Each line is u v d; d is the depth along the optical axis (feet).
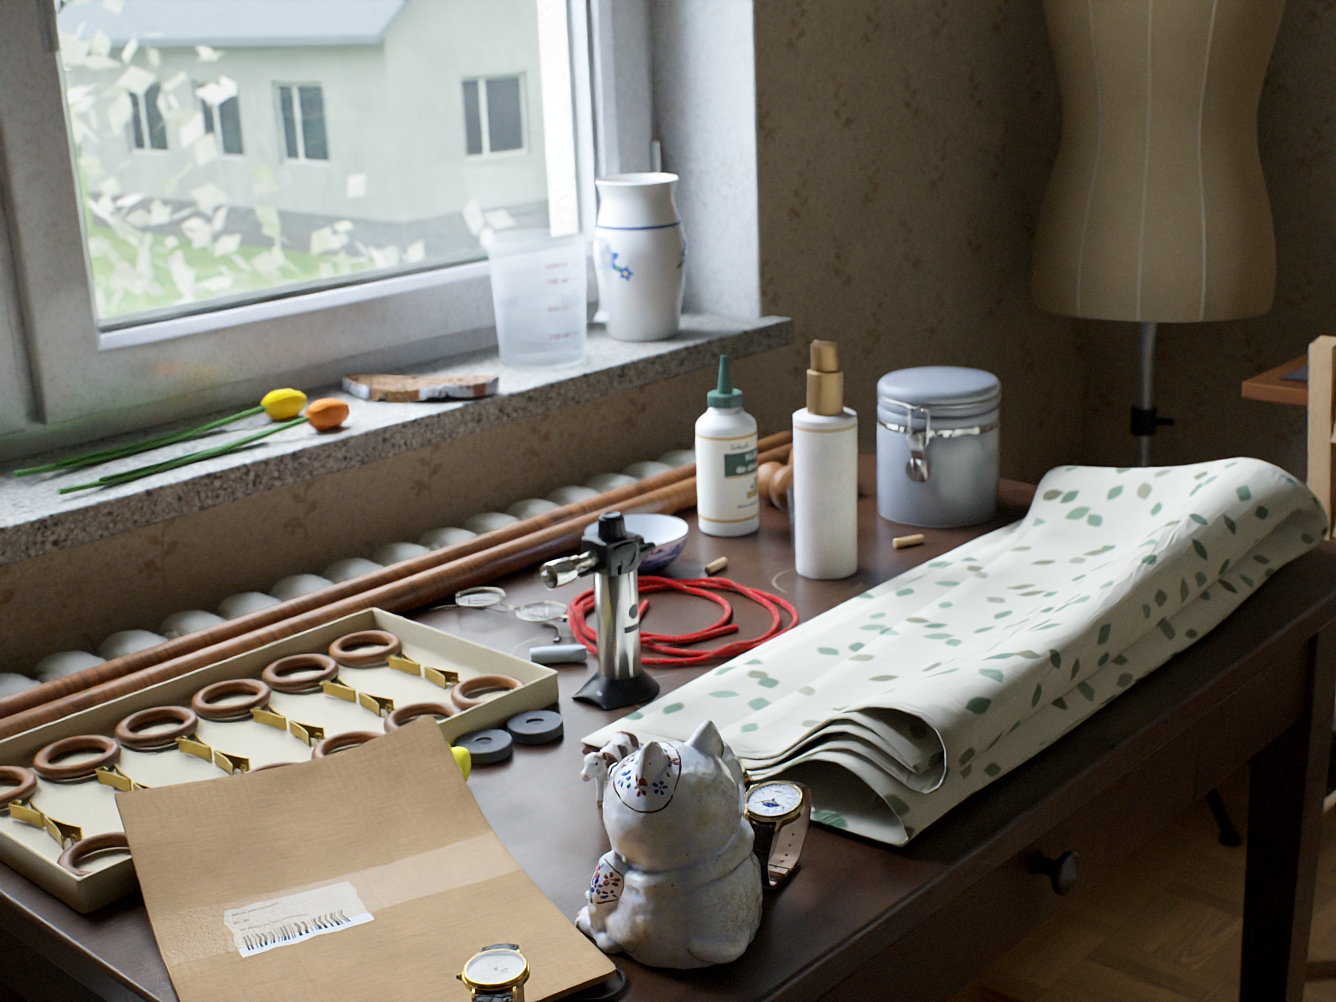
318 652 4.430
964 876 3.305
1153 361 7.962
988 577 4.673
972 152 7.961
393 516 5.710
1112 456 9.170
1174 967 7.192
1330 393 6.295
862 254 7.449
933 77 7.617
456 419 5.693
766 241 6.936
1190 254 7.426
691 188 7.067
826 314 7.329
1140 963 7.231
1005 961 7.285
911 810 3.308
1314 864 5.175
